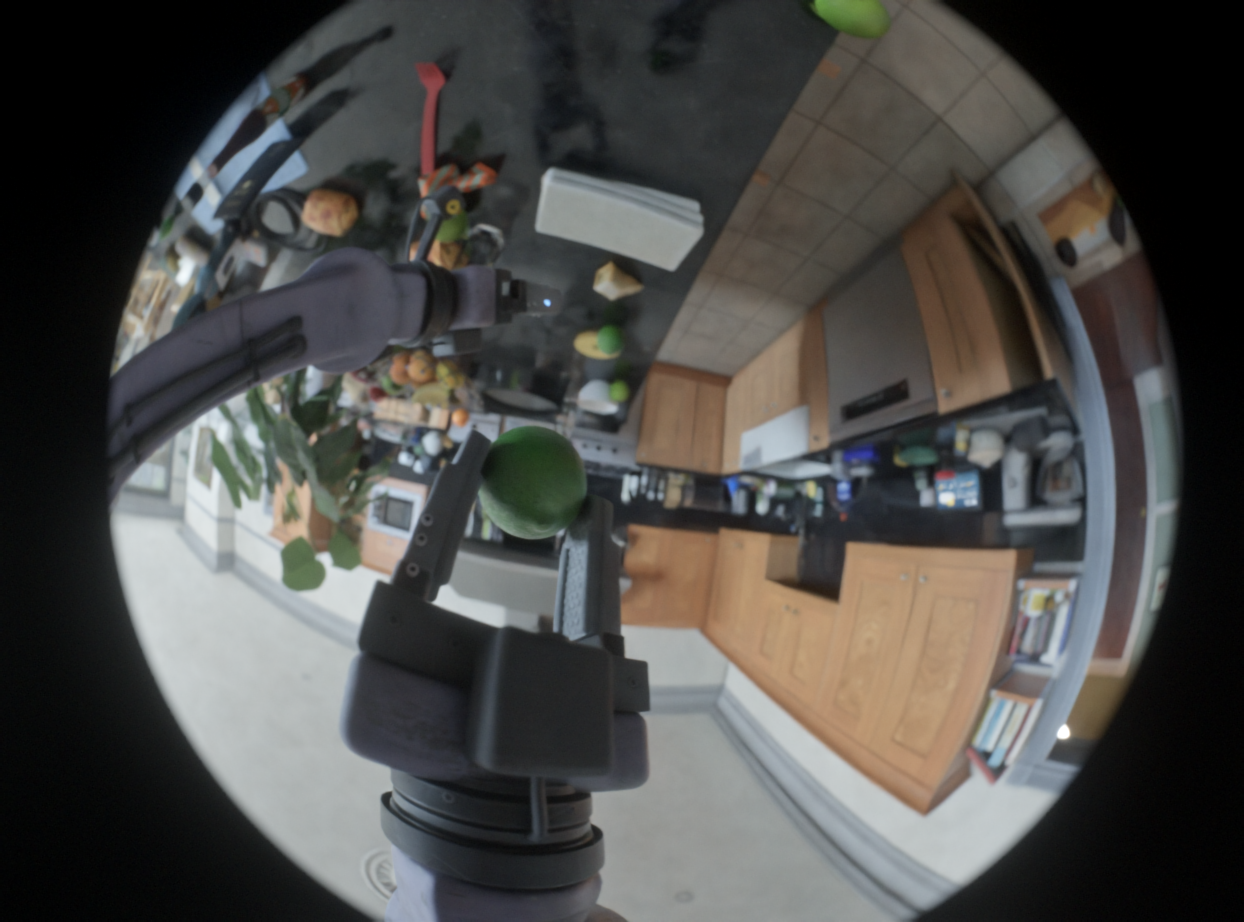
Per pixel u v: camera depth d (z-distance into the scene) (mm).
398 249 386
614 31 111
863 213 955
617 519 3034
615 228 325
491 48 110
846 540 1871
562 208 297
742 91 162
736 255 1434
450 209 187
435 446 2226
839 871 466
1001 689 459
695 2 74
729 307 1880
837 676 1257
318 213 220
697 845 947
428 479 2765
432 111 163
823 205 995
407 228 343
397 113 150
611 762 56
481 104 175
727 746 2062
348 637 2239
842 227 1073
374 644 55
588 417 1300
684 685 2894
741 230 1263
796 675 1570
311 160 149
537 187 302
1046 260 435
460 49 100
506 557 2668
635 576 2980
